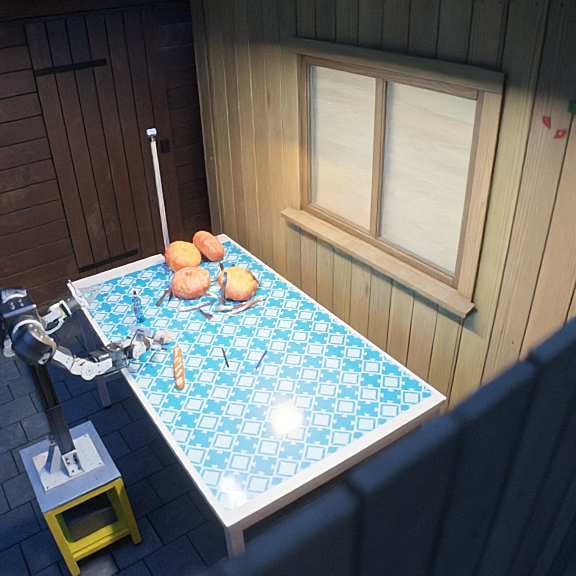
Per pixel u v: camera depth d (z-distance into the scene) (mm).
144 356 2194
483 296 1834
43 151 3354
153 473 2691
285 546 327
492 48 1498
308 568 351
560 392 522
